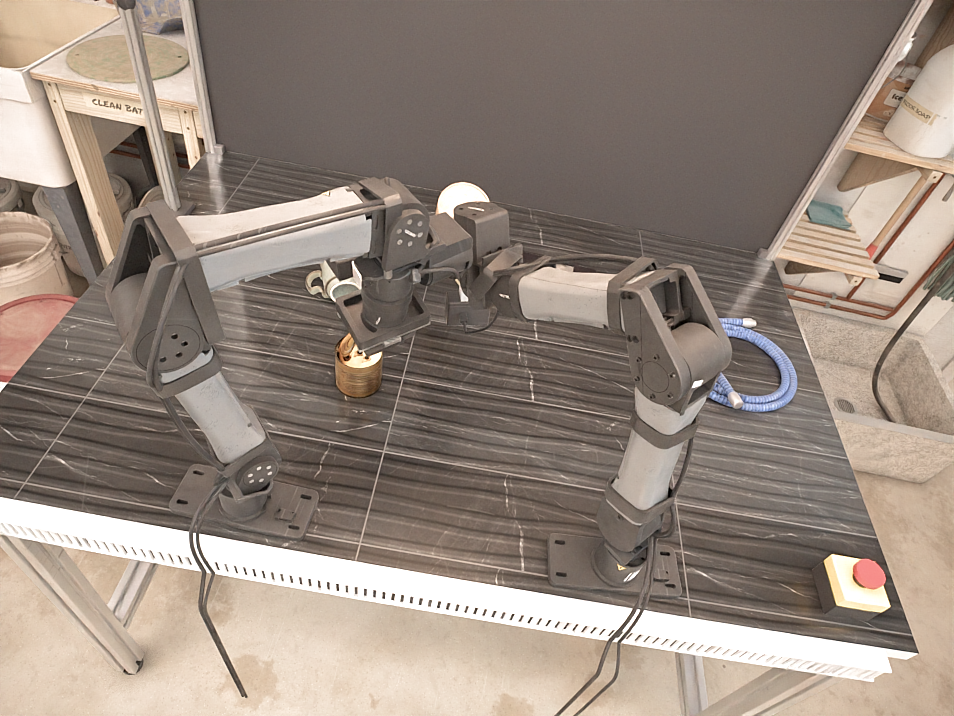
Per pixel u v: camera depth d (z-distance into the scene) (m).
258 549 0.807
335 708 1.451
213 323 0.545
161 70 1.596
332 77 1.288
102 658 1.445
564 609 0.813
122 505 0.816
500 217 0.788
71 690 1.390
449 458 0.946
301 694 1.460
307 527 0.831
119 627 1.297
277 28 1.227
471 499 0.903
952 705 1.669
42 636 1.456
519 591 0.824
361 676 1.508
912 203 2.043
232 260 0.533
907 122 1.570
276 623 1.562
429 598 0.797
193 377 0.590
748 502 0.973
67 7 1.861
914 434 2.025
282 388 0.990
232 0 1.197
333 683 1.487
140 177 2.455
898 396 2.434
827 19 1.108
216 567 0.810
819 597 0.874
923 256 2.175
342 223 0.580
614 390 1.098
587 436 1.017
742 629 0.830
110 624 1.260
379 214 0.595
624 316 0.603
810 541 0.940
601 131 1.310
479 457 0.956
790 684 1.019
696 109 1.254
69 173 1.770
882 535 2.032
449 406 1.016
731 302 1.331
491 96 1.281
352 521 0.851
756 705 1.104
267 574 0.802
